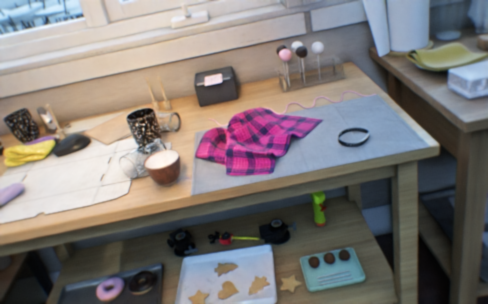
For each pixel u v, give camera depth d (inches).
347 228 55.94
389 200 65.46
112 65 51.50
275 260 53.29
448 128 40.14
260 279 50.41
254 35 51.19
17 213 36.28
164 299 51.09
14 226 34.77
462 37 49.60
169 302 50.52
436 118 42.27
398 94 50.57
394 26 47.16
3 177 43.17
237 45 51.60
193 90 54.40
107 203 35.15
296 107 44.87
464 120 33.00
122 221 37.42
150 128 40.22
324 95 46.26
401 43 47.50
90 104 54.15
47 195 38.07
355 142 35.28
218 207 37.56
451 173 63.98
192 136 43.44
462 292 43.64
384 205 65.73
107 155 43.05
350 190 59.83
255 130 39.78
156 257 58.08
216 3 53.50
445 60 42.73
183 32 50.64
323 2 50.32
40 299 68.59
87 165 41.89
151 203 33.97
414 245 40.52
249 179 34.13
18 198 38.61
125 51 50.83
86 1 52.12
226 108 48.29
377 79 55.76
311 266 50.32
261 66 53.63
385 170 37.14
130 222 37.55
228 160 36.30
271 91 50.27
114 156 42.54
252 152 35.13
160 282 52.52
